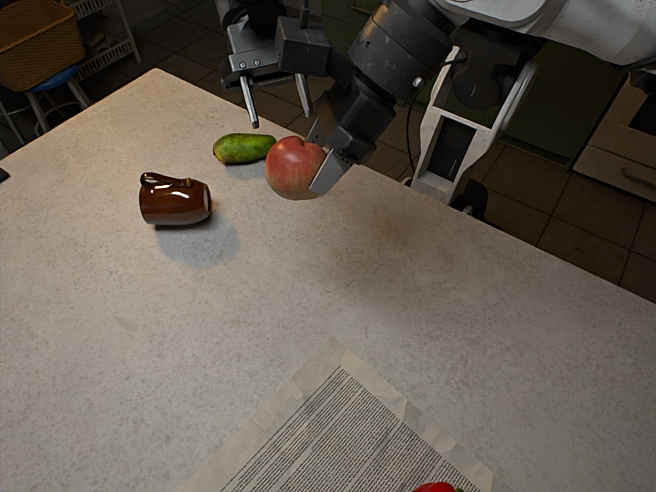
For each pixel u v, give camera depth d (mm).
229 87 564
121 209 910
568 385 694
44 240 861
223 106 1119
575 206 1930
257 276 814
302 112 2317
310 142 540
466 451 636
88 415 664
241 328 751
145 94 1148
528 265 831
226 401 677
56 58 1696
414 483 611
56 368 707
